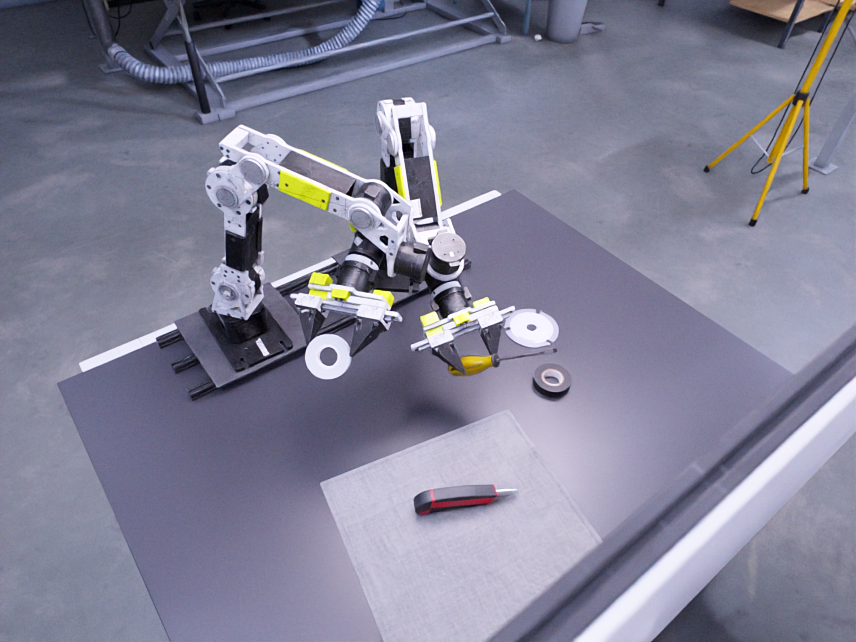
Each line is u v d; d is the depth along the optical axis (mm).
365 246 1000
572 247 1578
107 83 3863
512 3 5258
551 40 4678
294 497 1047
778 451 279
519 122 3704
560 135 3607
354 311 979
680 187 3246
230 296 1158
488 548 994
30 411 2073
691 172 3361
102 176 3110
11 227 2784
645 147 3542
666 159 3452
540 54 4475
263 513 1024
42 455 1955
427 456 1114
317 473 1082
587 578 234
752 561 1794
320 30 4626
